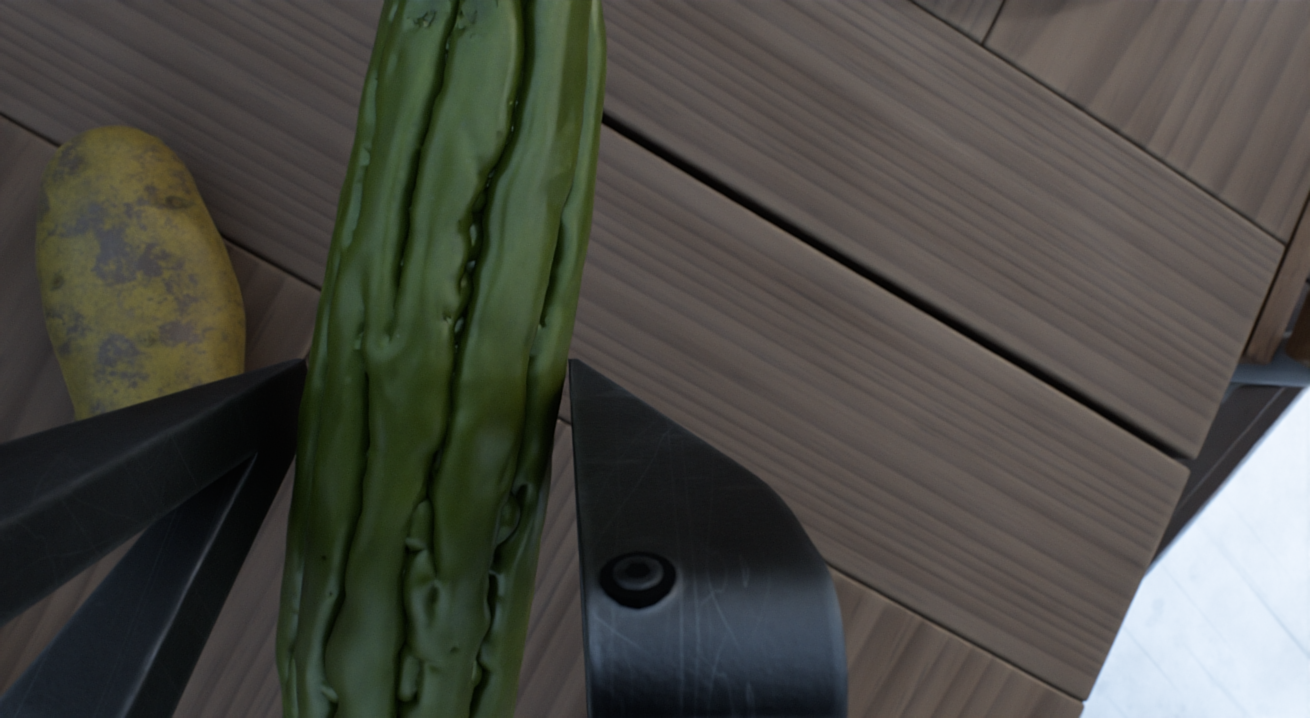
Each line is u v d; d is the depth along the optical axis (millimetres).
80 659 107
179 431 110
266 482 133
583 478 95
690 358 286
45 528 88
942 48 308
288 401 138
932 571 295
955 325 308
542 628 272
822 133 298
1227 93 327
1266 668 457
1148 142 319
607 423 112
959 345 302
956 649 294
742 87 295
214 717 255
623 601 72
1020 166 310
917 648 292
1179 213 320
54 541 90
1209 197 322
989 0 312
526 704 270
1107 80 318
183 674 114
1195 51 325
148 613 112
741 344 289
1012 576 299
